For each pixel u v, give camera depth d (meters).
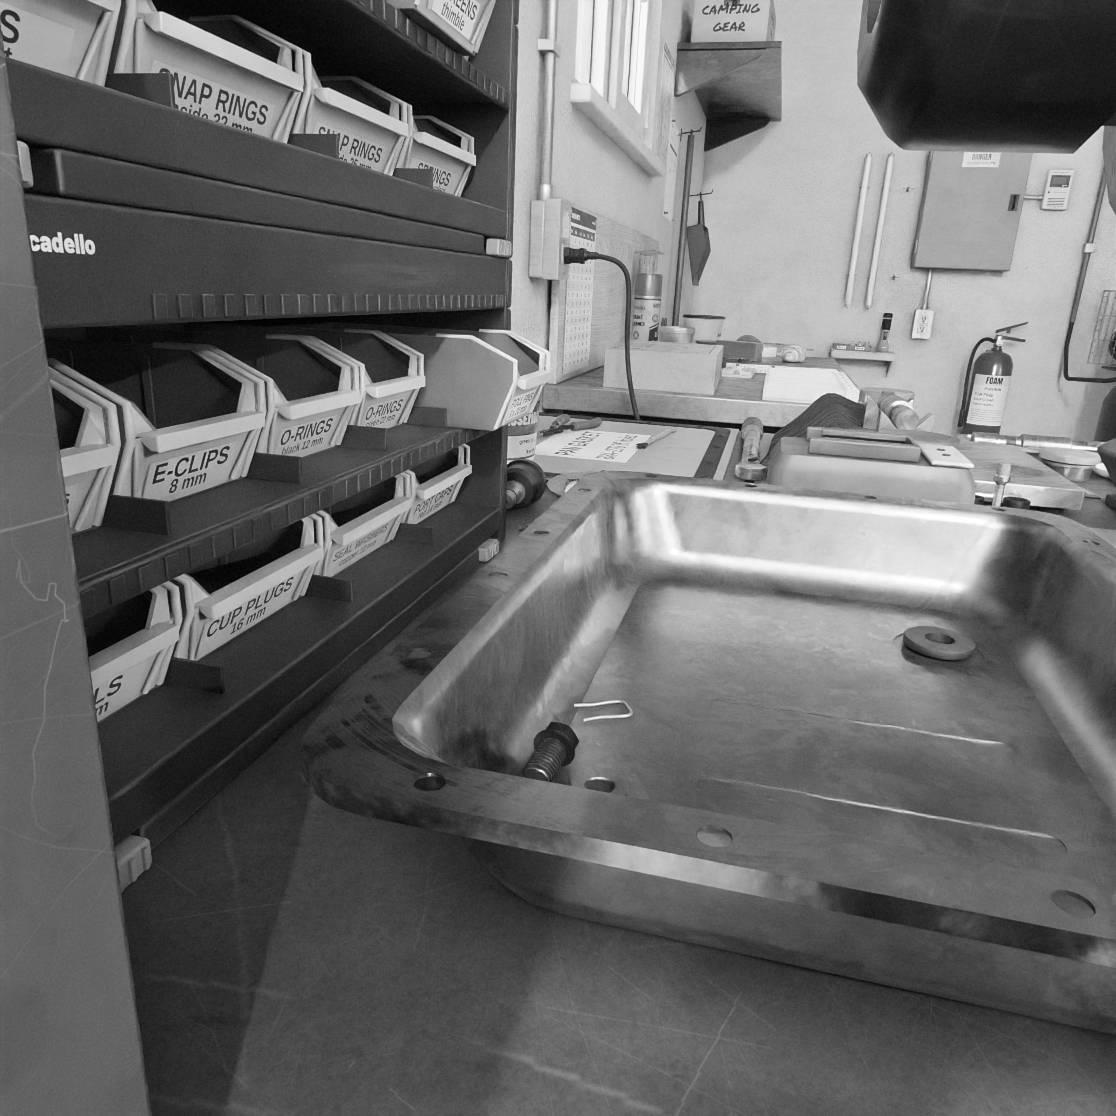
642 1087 0.209
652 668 0.437
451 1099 0.204
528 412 0.593
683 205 2.826
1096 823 0.323
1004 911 0.186
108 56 0.264
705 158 3.574
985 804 0.331
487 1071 0.212
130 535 0.287
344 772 0.226
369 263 0.384
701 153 3.426
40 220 0.213
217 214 0.279
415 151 0.481
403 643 0.307
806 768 0.351
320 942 0.250
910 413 0.860
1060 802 0.335
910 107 0.053
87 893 0.126
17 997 0.115
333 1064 0.211
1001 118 0.052
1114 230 3.293
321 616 0.410
